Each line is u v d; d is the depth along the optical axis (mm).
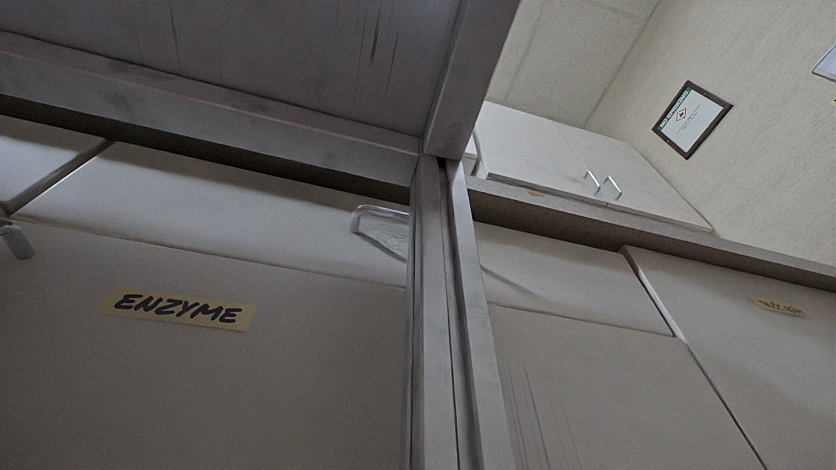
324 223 355
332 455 206
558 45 2012
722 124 1396
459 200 278
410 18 284
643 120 1821
